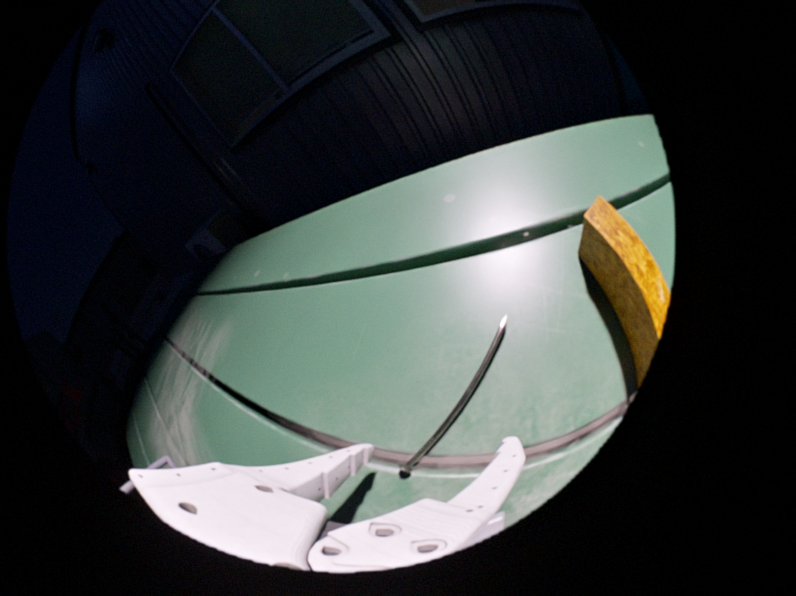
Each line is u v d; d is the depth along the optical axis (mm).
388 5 741
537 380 62
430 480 54
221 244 1939
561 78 585
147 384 310
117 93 1350
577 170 111
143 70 1160
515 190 154
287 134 1551
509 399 67
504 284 115
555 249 100
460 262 149
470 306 122
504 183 168
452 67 929
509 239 138
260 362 191
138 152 2106
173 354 323
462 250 160
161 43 964
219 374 209
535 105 838
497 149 204
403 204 240
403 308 153
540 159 151
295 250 310
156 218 3198
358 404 116
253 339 223
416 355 122
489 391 78
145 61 1072
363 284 194
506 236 138
